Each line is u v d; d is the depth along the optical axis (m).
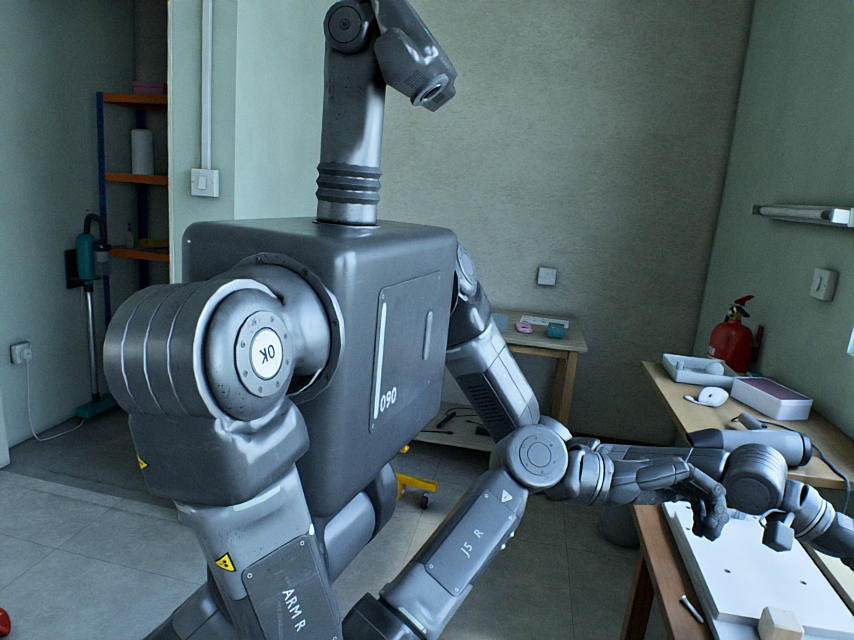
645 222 2.769
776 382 1.808
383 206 3.010
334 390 0.452
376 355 0.503
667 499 0.656
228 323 0.338
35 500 2.209
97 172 2.945
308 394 0.453
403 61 0.443
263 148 2.000
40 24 2.469
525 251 2.915
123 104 3.006
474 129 2.835
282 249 0.440
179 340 0.328
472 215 2.929
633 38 2.605
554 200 2.833
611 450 0.805
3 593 1.707
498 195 2.882
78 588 1.767
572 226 2.842
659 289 2.823
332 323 0.432
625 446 0.805
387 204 3.004
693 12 2.531
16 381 2.594
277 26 1.981
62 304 2.821
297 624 0.410
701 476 0.592
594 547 2.218
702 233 2.727
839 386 1.504
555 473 0.572
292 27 2.097
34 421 2.724
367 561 2.036
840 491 1.434
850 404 1.442
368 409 0.510
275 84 2.026
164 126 3.158
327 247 0.429
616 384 2.968
